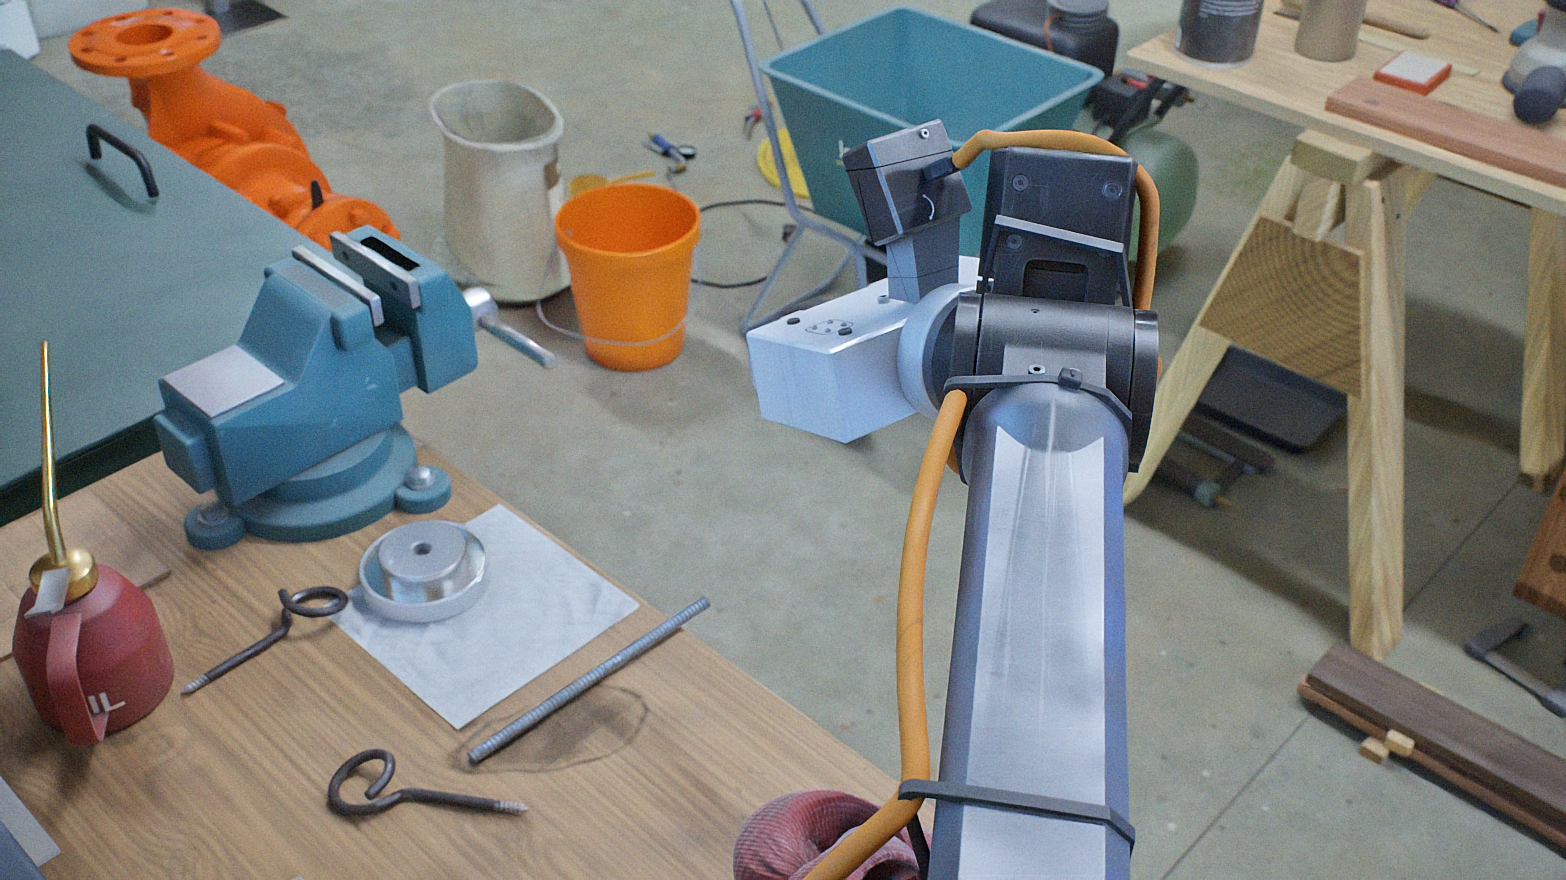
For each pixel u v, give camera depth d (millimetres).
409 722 973
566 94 3759
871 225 645
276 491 1103
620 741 962
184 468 1060
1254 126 3652
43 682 931
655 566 2390
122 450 1240
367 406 1120
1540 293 2404
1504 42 2116
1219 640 2271
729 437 2656
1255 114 3704
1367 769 2077
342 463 1111
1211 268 3125
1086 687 404
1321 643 2268
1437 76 1979
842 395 636
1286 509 2515
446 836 902
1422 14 2194
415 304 1097
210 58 3911
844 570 2386
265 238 1461
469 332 1169
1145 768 2075
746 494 2533
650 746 959
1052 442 483
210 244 1451
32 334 1326
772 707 986
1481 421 2714
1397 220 1964
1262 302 2074
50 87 1725
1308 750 2103
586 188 3280
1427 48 2097
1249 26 2007
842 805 859
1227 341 2247
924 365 638
